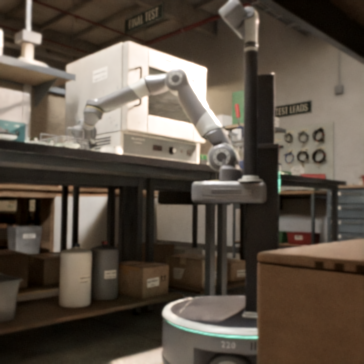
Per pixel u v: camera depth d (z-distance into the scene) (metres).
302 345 0.139
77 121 2.299
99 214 3.901
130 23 4.750
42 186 5.016
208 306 1.798
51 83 2.266
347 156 5.389
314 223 5.114
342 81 5.478
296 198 5.794
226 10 1.569
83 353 1.979
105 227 3.866
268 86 1.671
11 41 8.038
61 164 1.684
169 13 6.225
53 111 2.490
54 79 2.246
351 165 5.348
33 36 2.369
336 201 3.369
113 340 2.178
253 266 1.633
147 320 2.571
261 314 0.149
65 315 1.913
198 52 7.242
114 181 2.601
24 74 2.183
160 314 2.719
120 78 2.055
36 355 1.944
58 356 1.935
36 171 2.247
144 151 2.142
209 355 1.545
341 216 4.818
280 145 6.032
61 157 1.686
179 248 3.648
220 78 6.882
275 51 6.191
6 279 1.914
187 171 2.189
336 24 0.488
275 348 0.145
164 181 2.894
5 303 1.788
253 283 1.630
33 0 5.618
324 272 0.135
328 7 0.474
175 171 2.128
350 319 0.129
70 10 6.790
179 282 2.724
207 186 1.616
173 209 7.482
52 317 1.875
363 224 4.646
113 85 2.091
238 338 1.452
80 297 2.068
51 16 7.120
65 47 7.804
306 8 0.439
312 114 5.745
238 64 6.644
